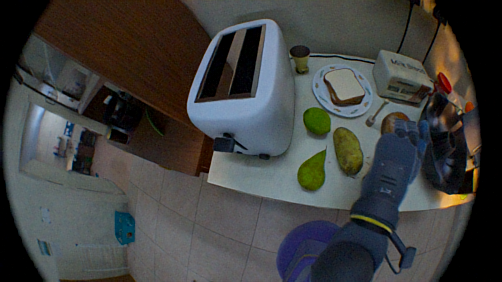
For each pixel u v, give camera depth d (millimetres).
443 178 101
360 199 118
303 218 946
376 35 207
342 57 323
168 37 263
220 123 200
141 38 203
